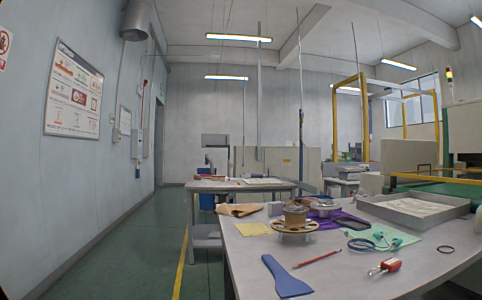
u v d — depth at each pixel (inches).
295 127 337.78
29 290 39.15
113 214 123.27
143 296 61.12
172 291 67.04
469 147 50.20
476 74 158.22
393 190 52.57
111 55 113.65
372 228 30.00
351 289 15.65
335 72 329.43
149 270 79.63
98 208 103.01
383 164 57.67
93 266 73.28
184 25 237.33
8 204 39.38
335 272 18.96
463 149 52.56
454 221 26.73
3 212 36.74
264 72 332.44
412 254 19.79
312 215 39.76
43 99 57.51
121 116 139.98
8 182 40.44
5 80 37.49
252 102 328.49
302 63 315.29
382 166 58.05
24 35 41.49
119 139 128.97
